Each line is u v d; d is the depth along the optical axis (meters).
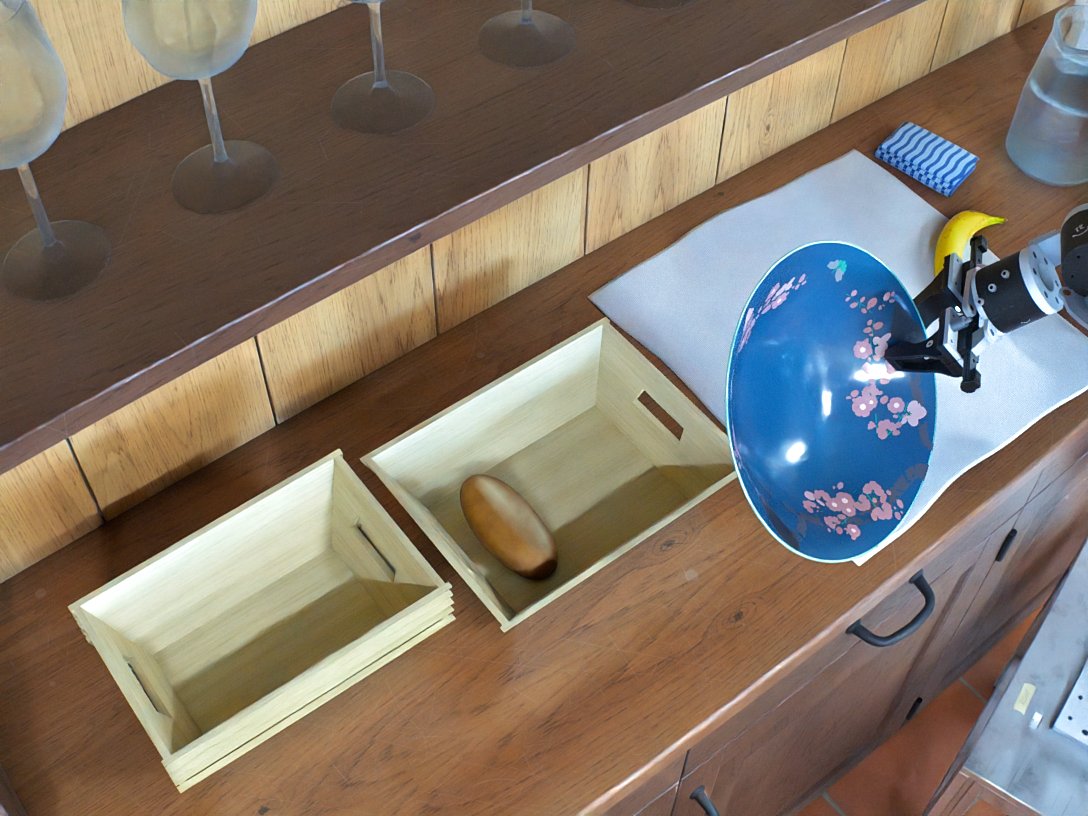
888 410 1.083
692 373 1.335
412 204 0.847
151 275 0.804
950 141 1.579
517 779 1.065
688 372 1.336
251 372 1.205
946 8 1.581
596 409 1.297
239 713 0.958
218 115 0.901
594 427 1.284
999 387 1.335
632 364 1.256
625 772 1.071
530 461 1.257
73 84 0.872
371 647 1.025
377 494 1.236
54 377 0.752
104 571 1.174
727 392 0.930
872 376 1.084
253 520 1.079
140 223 0.833
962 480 1.261
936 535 1.221
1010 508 1.437
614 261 1.432
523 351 1.349
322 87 0.921
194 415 1.192
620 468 1.254
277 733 1.083
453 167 0.870
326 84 0.924
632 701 1.111
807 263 0.999
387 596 1.085
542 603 1.083
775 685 1.257
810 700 1.429
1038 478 1.440
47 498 1.131
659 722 1.100
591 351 1.277
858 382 1.087
